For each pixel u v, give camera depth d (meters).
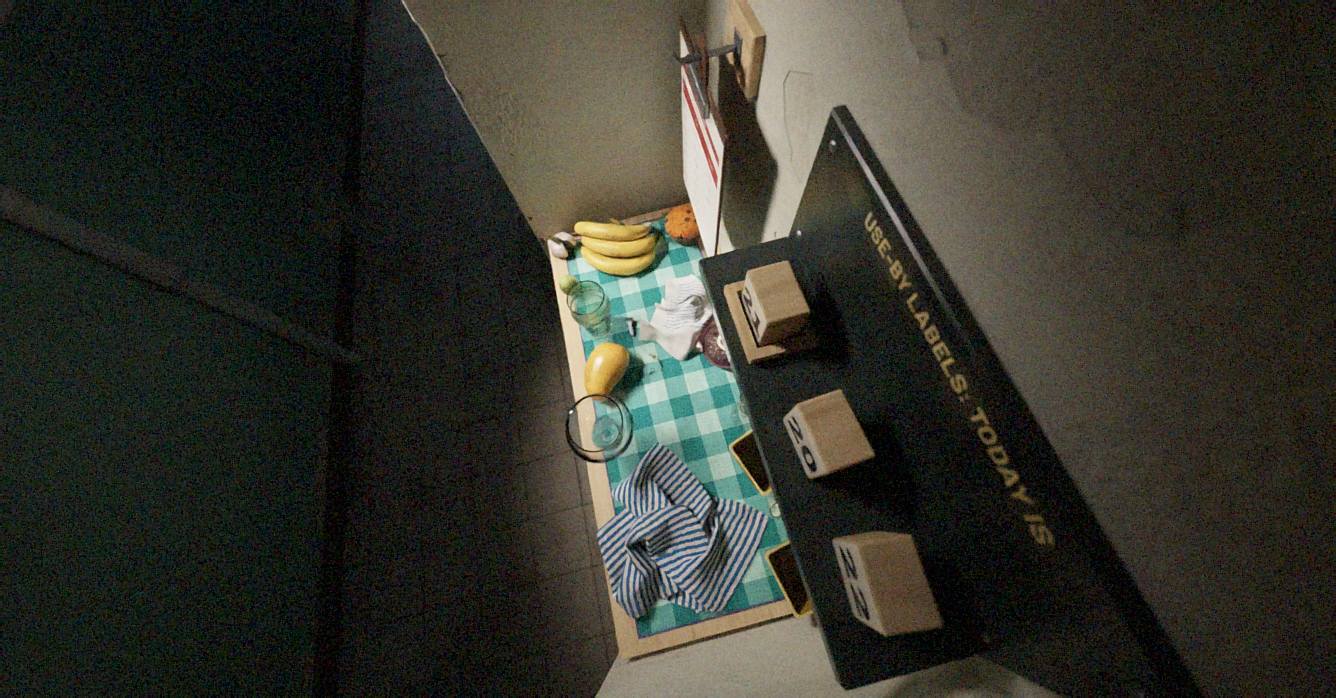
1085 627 0.225
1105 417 0.200
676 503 0.727
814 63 0.368
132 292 1.135
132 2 1.334
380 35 2.779
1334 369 0.129
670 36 0.633
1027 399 0.240
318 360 1.707
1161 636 0.197
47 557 0.869
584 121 0.725
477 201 2.171
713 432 0.767
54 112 1.068
